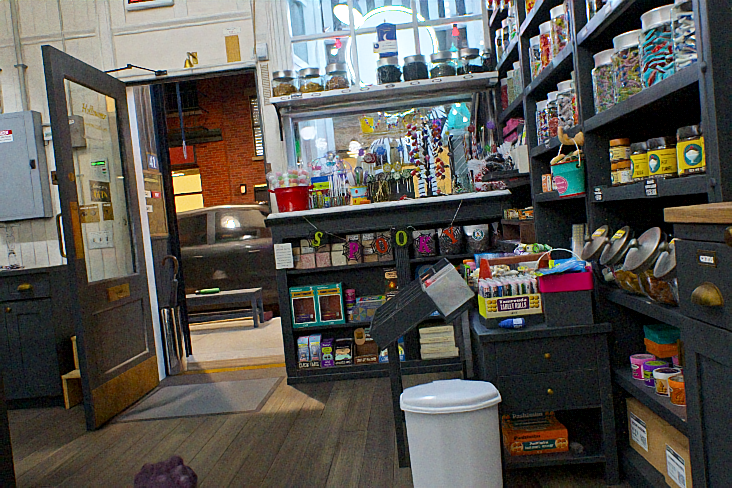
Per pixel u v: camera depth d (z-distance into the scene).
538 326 2.179
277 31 4.125
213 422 3.347
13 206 4.196
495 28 4.002
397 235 3.894
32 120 4.160
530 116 3.145
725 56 1.305
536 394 2.153
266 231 7.618
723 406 1.187
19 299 4.108
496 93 4.021
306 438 2.944
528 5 2.987
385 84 3.907
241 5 4.174
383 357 3.973
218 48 4.212
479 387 1.994
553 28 2.575
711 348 1.196
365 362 3.982
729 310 1.114
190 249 7.639
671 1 1.866
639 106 1.717
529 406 2.156
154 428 3.345
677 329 2.089
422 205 3.856
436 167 4.080
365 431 2.959
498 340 2.133
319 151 5.145
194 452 2.908
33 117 4.171
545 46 2.777
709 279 1.176
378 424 3.042
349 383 3.872
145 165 4.858
